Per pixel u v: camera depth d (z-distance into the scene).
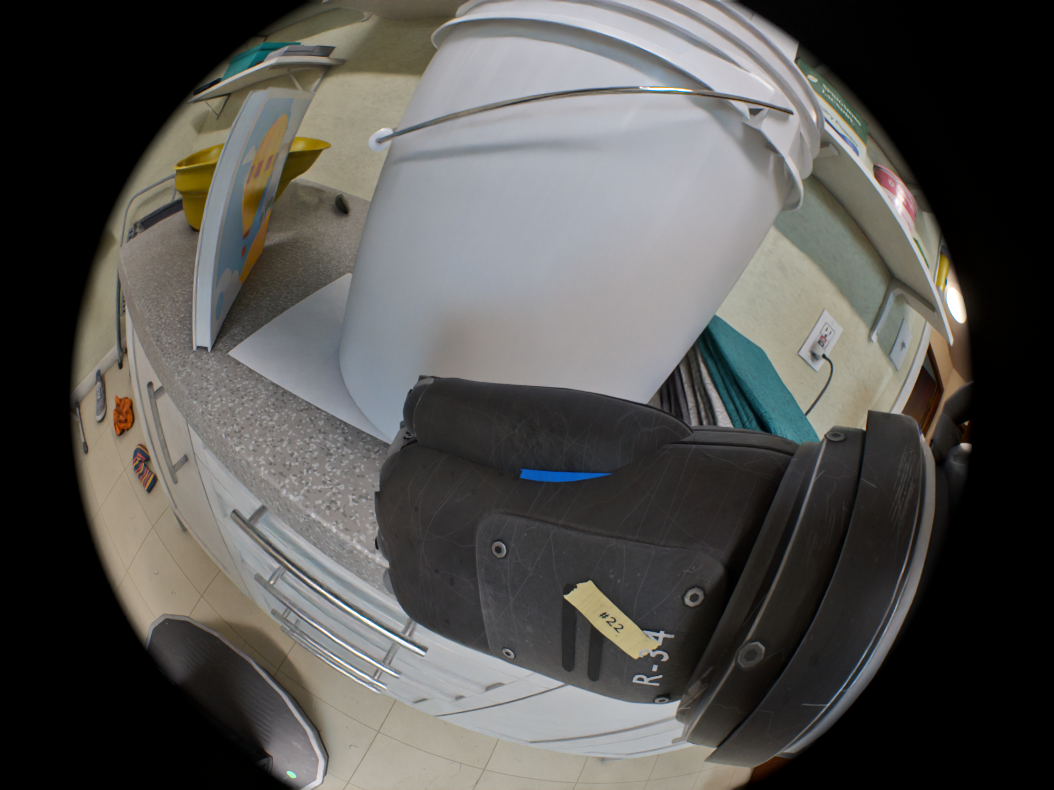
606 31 0.089
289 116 0.212
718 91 0.098
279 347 0.271
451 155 0.154
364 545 0.190
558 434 0.062
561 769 0.654
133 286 0.198
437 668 0.380
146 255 0.241
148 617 0.323
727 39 0.073
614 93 0.099
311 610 0.416
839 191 0.371
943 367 1.156
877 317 0.487
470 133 0.145
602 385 0.217
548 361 0.199
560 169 0.142
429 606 0.074
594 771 0.655
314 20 0.363
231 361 0.234
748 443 0.051
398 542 0.076
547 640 0.055
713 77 0.097
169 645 0.253
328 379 0.272
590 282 0.172
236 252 0.242
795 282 0.550
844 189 0.341
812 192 0.448
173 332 0.213
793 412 0.338
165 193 0.696
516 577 0.057
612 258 0.165
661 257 0.166
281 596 0.325
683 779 0.566
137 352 0.336
